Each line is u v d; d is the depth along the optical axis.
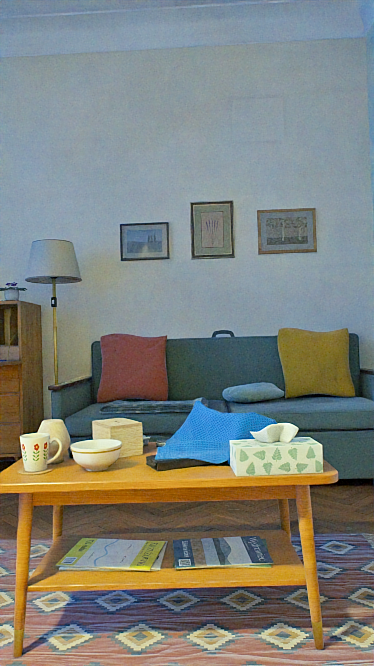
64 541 1.682
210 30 3.757
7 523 2.411
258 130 3.752
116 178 3.791
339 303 3.702
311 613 1.350
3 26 3.740
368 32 3.664
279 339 3.394
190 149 3.771
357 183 3.713
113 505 2.636
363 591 1.647
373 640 1.377
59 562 1.492
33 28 3.757
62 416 2.869
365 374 3.433
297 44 3.752
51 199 3.809
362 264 3.700
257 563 1.450
